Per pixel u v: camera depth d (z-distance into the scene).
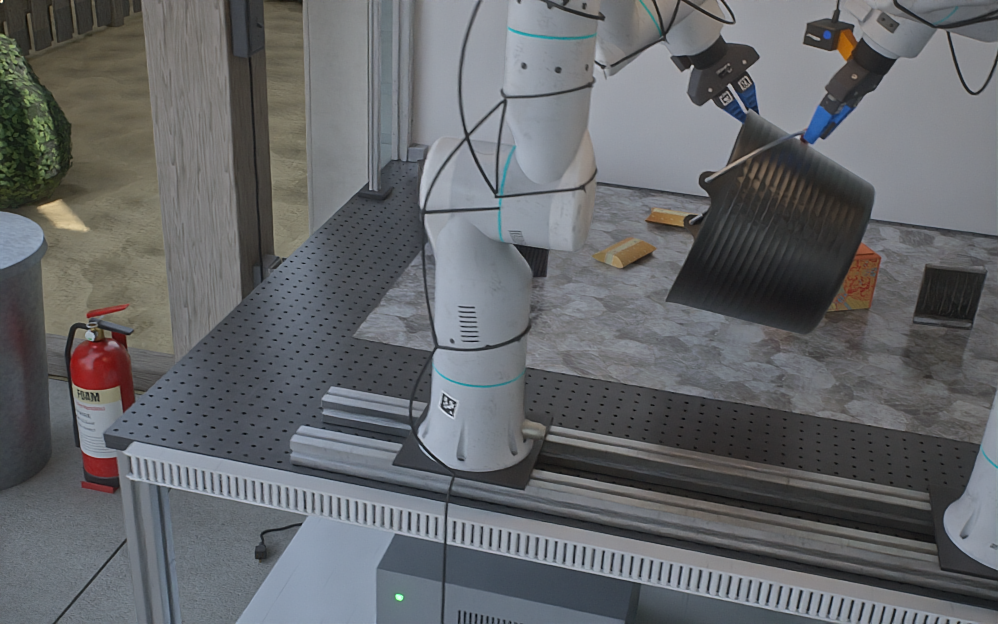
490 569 1.973
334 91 2.782
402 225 2.361
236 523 2.846
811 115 2.468
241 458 1.587
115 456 2.904
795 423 1.746
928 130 2.422
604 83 2.550
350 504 1.531
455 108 2.663
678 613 2.286
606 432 1.695
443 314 1.447
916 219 2.511
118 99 5.913
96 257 4.191
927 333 2.040
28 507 2.860
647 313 2.054
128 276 4.063
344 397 1.679
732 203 1.645
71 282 3.997
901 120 2.426
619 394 1.796
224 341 1.882
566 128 1.312
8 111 4.336
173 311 2.801
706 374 1.865
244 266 2.719
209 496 2.939
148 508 1.682
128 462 1.653
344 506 1.535
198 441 1.619
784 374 1.879
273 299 2.028
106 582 2.629
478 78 2.617
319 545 2.417
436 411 1.521
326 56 2.747
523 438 1.545
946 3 1.343
